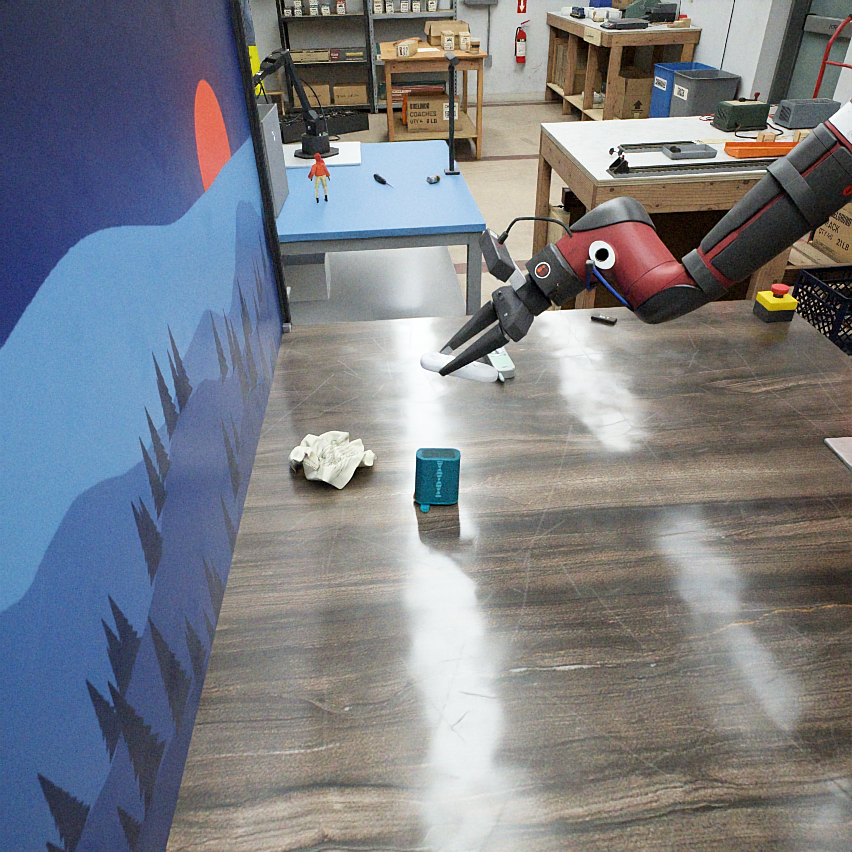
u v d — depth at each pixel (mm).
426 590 983
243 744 798
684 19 5613
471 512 1118
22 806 458
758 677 854
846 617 926
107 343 638
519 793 743
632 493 1147
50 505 516
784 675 855
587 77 6361
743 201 833
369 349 1590
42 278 526
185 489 840
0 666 442
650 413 1342
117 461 643
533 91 7981
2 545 452
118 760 607
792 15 4626
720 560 1017
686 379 1444
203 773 771
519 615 942
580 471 1198
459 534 1076
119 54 715
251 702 842
